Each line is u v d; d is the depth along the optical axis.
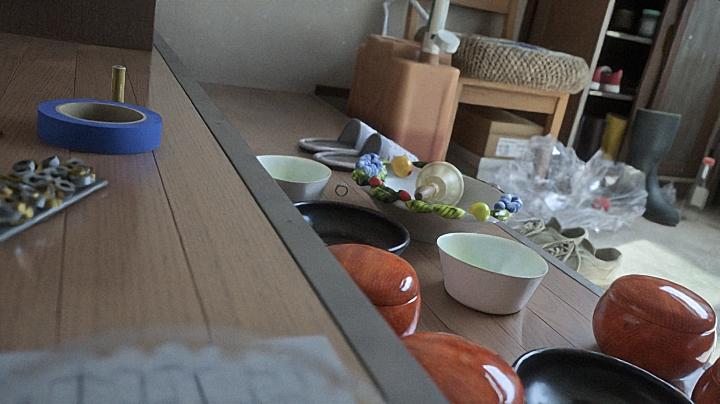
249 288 0.385
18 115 0.645
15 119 0.630
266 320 0.353
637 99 2.172
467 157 1.974
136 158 0.583
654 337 0.669
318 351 0.327
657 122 2.039
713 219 2.207
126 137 0.583
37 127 0.594
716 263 1.732
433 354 0.479
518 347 0.722
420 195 0.914
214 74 1.960
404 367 0.332
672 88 2.199
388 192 0.925
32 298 0.331
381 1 2.079
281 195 0.556
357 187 1.196
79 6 1.143
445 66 1.657
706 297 1.470
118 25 1.178
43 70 0.875
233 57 1.963
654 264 1.626
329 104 2.133
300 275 0.415
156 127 0.613
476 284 0.767
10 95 0.714
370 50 1.768
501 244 0.871
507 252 0.868
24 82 0.786
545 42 2.215
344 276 0.423
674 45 2.122
